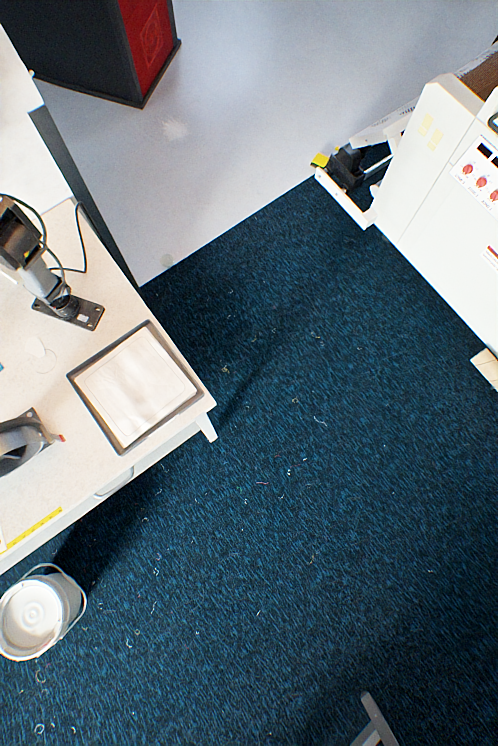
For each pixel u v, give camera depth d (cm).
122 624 175.2
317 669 170.1
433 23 265.4
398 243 208.1
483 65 150.4
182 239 224.9
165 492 189.7
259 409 199.6
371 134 173.1
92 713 167.1
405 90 252.0
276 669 170.3
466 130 141.4
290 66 257.7
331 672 169.8
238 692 168.2
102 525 186.2
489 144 137.3
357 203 230.0
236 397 201.2
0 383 111.4
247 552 182.7
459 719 166.5
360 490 189.3
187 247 223.6
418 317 211.7
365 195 231.4
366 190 232.3
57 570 181.1
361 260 220.6
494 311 178.2
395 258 220.8
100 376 109.5
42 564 172.6
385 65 257.6
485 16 264.7
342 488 189.6
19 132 101.2
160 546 183.6
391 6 269.9
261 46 262.6
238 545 183.5
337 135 242.7
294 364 205.5
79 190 127.4
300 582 179.3
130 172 236.8
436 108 145.9
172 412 108.6
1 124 97.1
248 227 226.6
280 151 239.8
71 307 112.4
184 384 108.6
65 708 167.7
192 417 108.5
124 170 237.2
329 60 259.0
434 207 174.5
